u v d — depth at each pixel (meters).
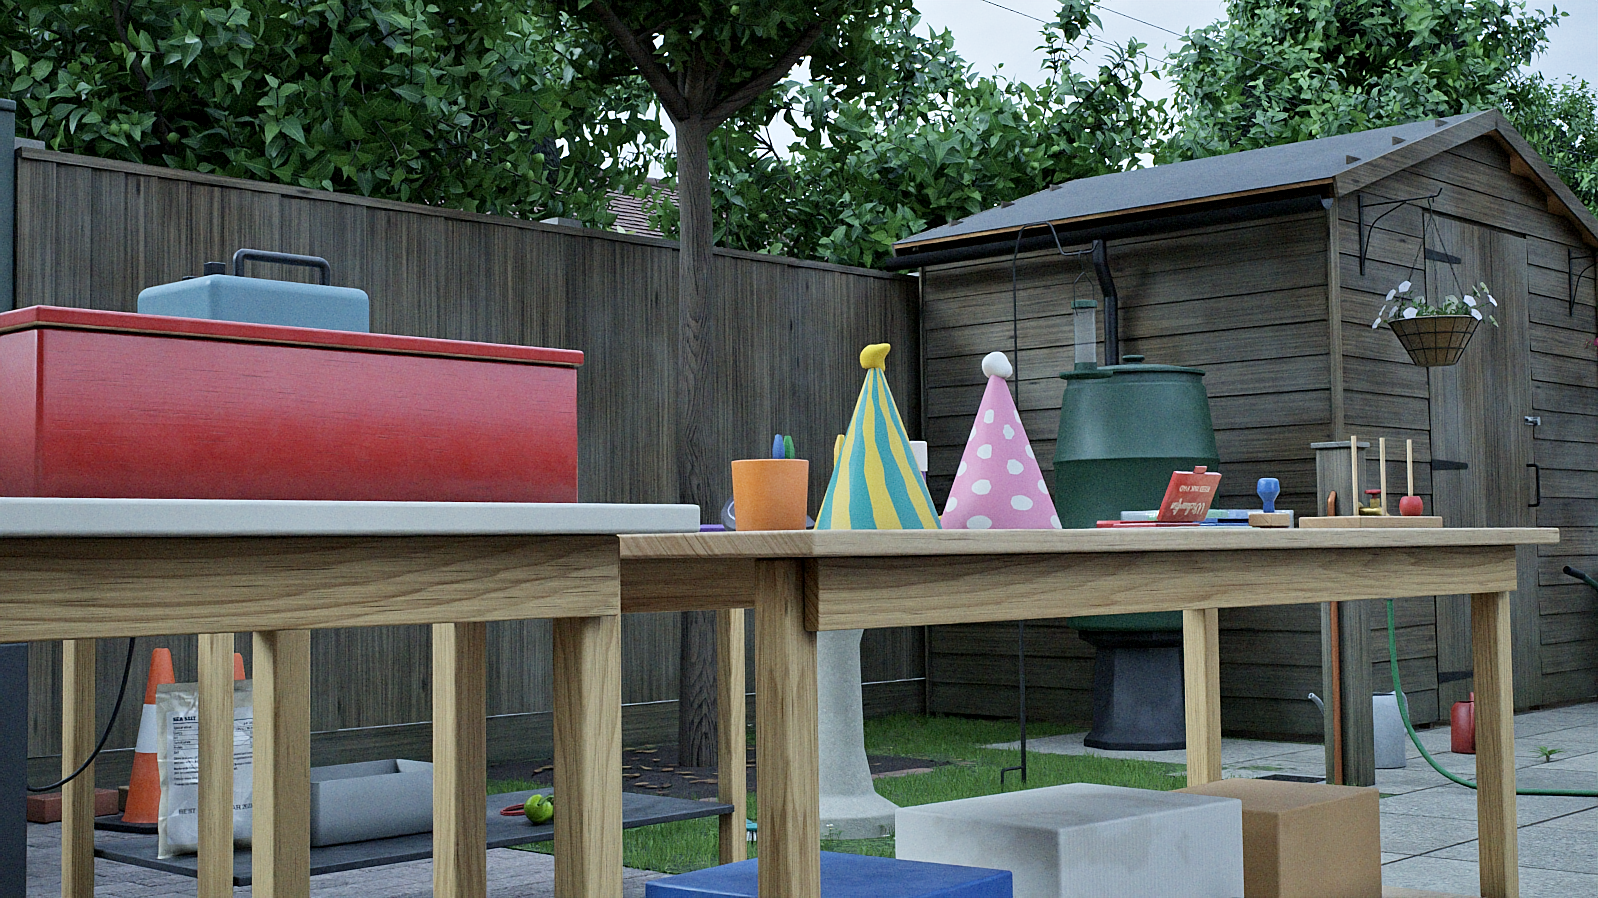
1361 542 2.251
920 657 7.917
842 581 1.661
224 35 9.223
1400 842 4.410
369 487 1.389
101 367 1.246
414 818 3.365
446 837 1.949
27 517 1.124
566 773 1.509
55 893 3.999
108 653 5.389
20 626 1.160
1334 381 6.617
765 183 12.793
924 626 7.940
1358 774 5.394
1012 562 1.835
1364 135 7.694
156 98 10.027
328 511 1.270
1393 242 7.017
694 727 6.099
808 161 13.231
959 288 7.766
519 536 1.436
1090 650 7.278
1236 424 6.882
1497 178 7.697
